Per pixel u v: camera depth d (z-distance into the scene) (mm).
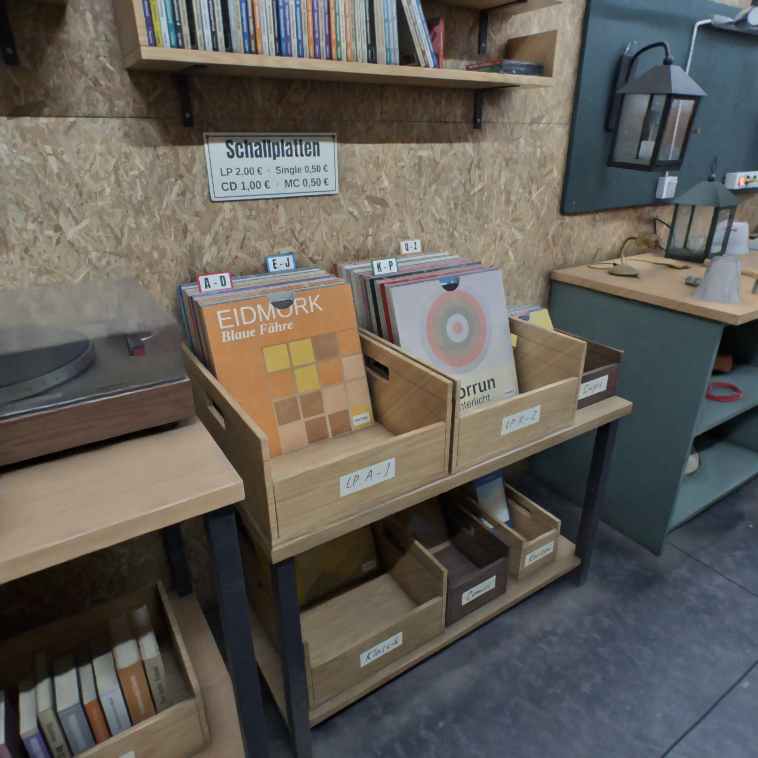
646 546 1692
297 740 1080
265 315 1049
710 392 1754
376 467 919
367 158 1270
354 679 1163
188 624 1273
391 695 1254
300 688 1029
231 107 1071
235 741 1024
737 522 1812
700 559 1654
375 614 1332
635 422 1625
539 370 1252
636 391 1598
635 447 1645
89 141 963
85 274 1031
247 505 935
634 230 1938
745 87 1978
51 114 920
